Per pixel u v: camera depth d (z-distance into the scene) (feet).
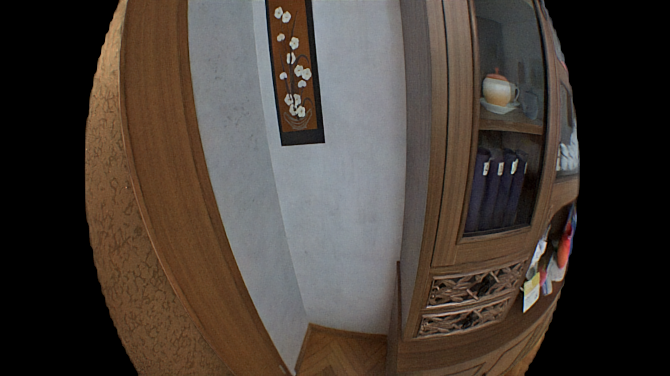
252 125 2.306
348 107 2.237
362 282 3.058
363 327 3.503
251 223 2.257
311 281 3.380
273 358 2.269
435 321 1.463
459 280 1.262
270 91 2.426
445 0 0.753
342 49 2.040
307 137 2.416
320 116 2.286
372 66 2.016
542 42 0.492
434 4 0.782
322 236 2.947
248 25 2.068
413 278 1.472
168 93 1.034
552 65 0.475
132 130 0.724
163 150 1.025
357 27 1.916
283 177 2.794
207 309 1.322
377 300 3.123
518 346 1.026
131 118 0.705
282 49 2.127
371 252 2.805
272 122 2.562
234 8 1.762
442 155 1.034
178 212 1.159
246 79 2.140
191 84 1.303
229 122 1.888
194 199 1.338
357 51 2.005
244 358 1.677
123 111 0.614
